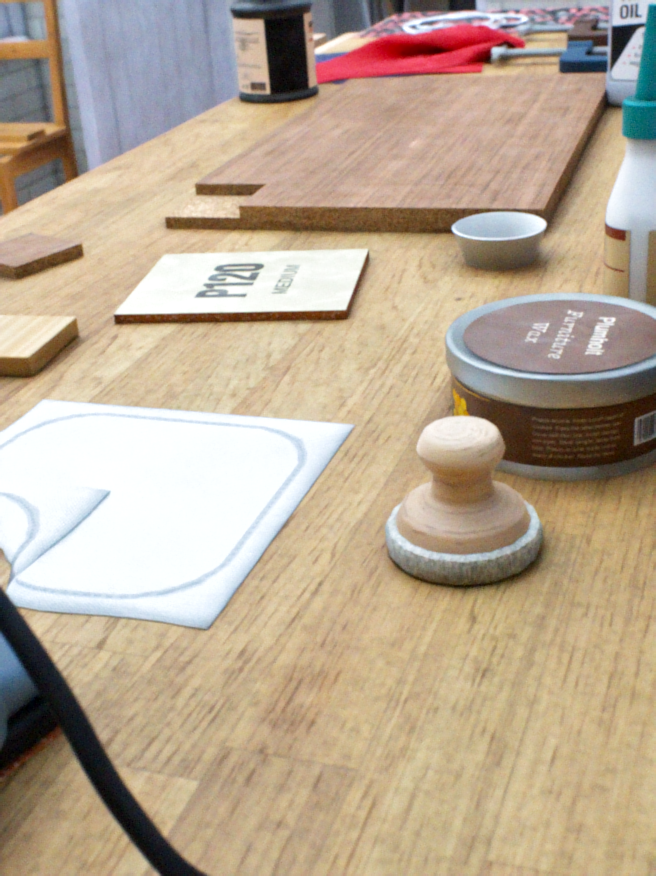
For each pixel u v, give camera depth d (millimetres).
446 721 380
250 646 423
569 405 499
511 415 510
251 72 1317
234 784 361
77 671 417
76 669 418
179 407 611
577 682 392
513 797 348
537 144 986
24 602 457
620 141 1050
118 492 532
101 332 717
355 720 383
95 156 3294
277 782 360
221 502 517
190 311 720
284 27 1291
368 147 1020
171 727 387
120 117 3382
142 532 498
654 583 440
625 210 623
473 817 342
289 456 551
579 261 770
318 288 741
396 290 746
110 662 421
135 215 948
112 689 407
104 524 507
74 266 839
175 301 738
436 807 346
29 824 352
